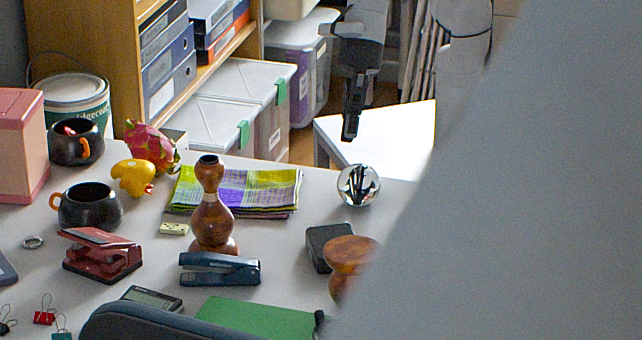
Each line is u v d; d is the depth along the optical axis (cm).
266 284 268.7
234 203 290.7
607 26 25.1
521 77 23.6
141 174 291.1
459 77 310.6
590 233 19.6
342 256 238.4
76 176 305.1
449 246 19.4
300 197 294.6
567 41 24.6
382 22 272.7
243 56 447.5
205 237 271.7
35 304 265.8
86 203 281.9
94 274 271.0
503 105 22.8
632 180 20.7
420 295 18.5
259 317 256.5
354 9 272.5
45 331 258.6
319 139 334.4
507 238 19.5
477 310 18.1
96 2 364.4
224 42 423.7
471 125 22.2
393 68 511.0
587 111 22.5
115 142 317.0
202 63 416.1
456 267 19.0
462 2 302.3
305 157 473.8
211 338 219.6
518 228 19.7
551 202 20.3
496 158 21.4
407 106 339.2
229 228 272.1
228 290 267.4
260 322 255.2
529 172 21.0
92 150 307.0
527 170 21.0
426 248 19.4
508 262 19.0
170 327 221.8
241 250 278.7
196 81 407.1
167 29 386.7
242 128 404.0
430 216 20.1
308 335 251.5
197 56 417.3
